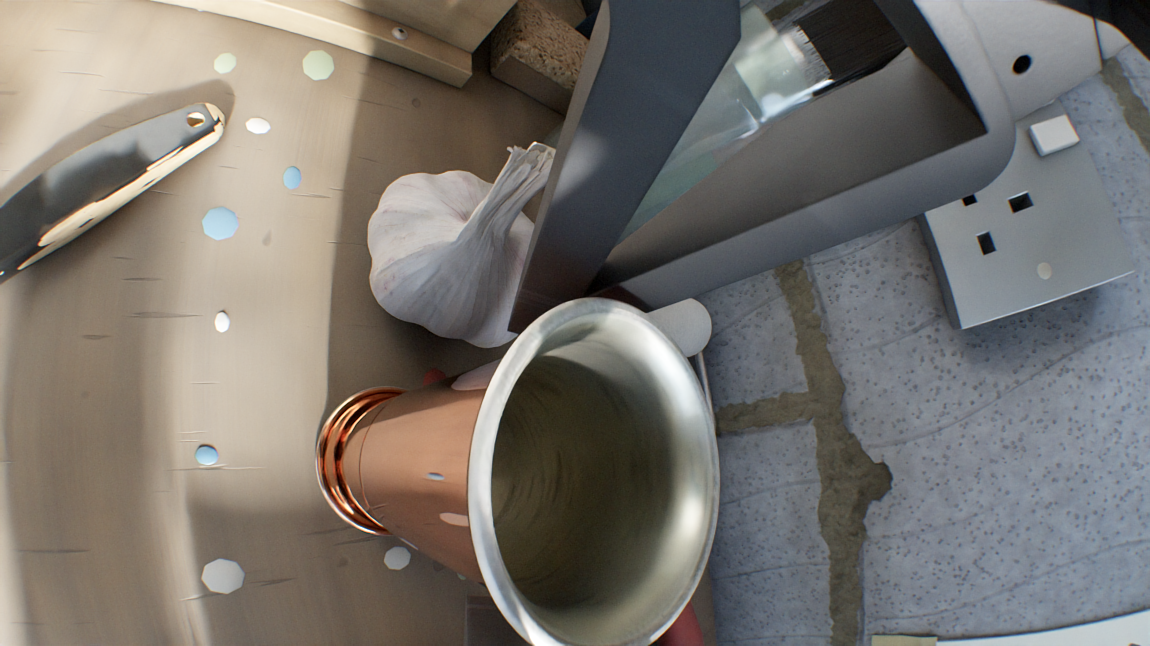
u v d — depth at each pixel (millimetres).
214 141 89
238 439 82
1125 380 65
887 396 159
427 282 99
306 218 111
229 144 95
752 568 200
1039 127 77
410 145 147
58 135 53
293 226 108
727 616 206
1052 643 62
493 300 110
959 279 113
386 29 137
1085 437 79
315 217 113
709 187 51
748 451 213
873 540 152
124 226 69
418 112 154
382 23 136
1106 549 57
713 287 55
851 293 176
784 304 204
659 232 54
